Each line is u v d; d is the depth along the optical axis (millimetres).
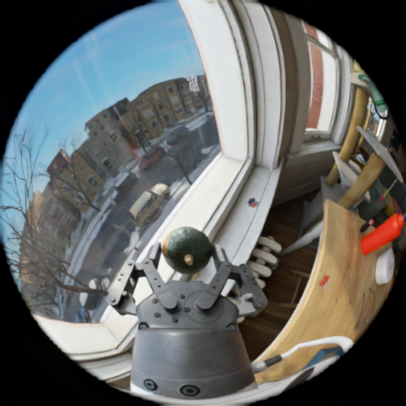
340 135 462
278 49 98
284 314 533
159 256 141
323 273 187
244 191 515
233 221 451
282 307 580
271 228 999
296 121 407
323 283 169
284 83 207
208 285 87
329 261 196
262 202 464
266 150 482
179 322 55
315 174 850
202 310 64
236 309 68
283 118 324
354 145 260
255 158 558
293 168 728
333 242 219
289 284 677
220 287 85
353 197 275
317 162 712
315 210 690
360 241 158
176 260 138
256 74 223
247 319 607
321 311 120
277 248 454
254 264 438
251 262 451
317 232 359
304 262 730
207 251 148
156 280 85
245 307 73
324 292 152
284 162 665
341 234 216
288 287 665
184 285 90
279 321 508
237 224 440
